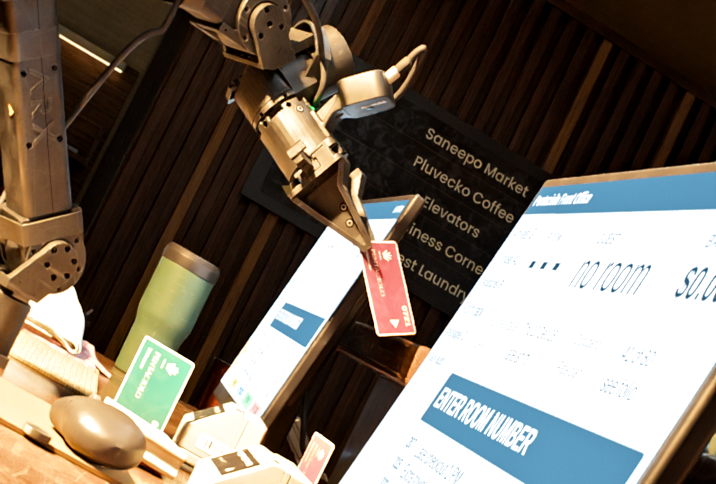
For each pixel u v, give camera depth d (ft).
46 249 4.532
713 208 2.470
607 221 2.973
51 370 5.153
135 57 20.893
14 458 3.249
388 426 3.495
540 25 13.828
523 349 2.936
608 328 2.567
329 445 4.643
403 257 13.487
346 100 4.847
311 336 5.297
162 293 6.834
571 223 3.203
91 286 13.121
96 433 3.643
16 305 4.536
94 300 13.126
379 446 3.458
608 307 2.637
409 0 13.545
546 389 2.657
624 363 2.391
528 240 3.439
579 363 2.587
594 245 2.950
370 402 7.222
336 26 13.540
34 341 5.764
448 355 3.427
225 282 13.399
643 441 2.123
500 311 3.267
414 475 3.053
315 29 4.730
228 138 13.397
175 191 13.328
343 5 13.548
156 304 6.831
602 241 2.919
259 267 13.445
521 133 13.703
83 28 20.780
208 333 13.296
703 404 2.040
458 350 3.376
